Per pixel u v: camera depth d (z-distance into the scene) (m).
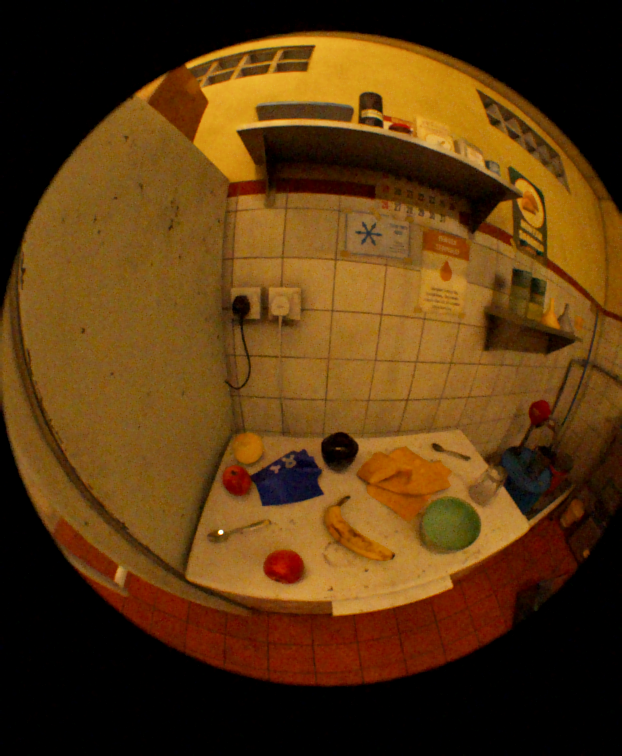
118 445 0.185
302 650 0.290
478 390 0.794
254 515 0.381
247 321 0.639
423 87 0.293
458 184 0.435
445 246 0.582
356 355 0.701
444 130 0.312
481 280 0.626
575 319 0.706
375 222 0.553
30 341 0.054
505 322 0.610
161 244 0.261
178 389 0.369
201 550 0.266
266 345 0.670
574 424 1.023
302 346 0.679
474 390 0.792
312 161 0.457
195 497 0.379
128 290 0.208
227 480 0.398
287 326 0.654
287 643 0.325
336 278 0.611
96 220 0.109
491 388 0.799
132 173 0.129
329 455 0.495
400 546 0.320
